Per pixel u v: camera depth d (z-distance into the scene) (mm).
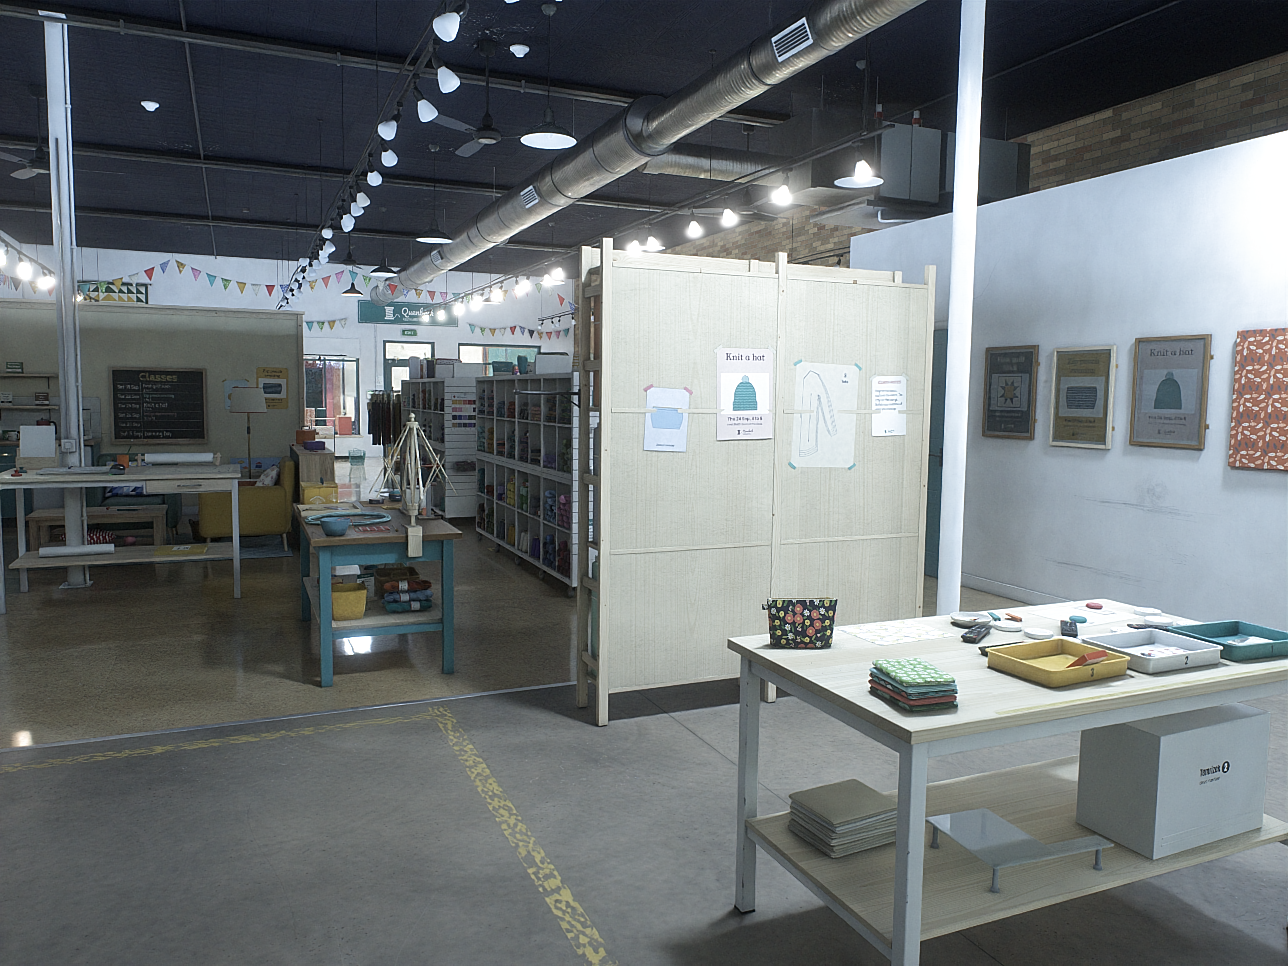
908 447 4761
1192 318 5631
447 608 4930
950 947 2553
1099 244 6221
